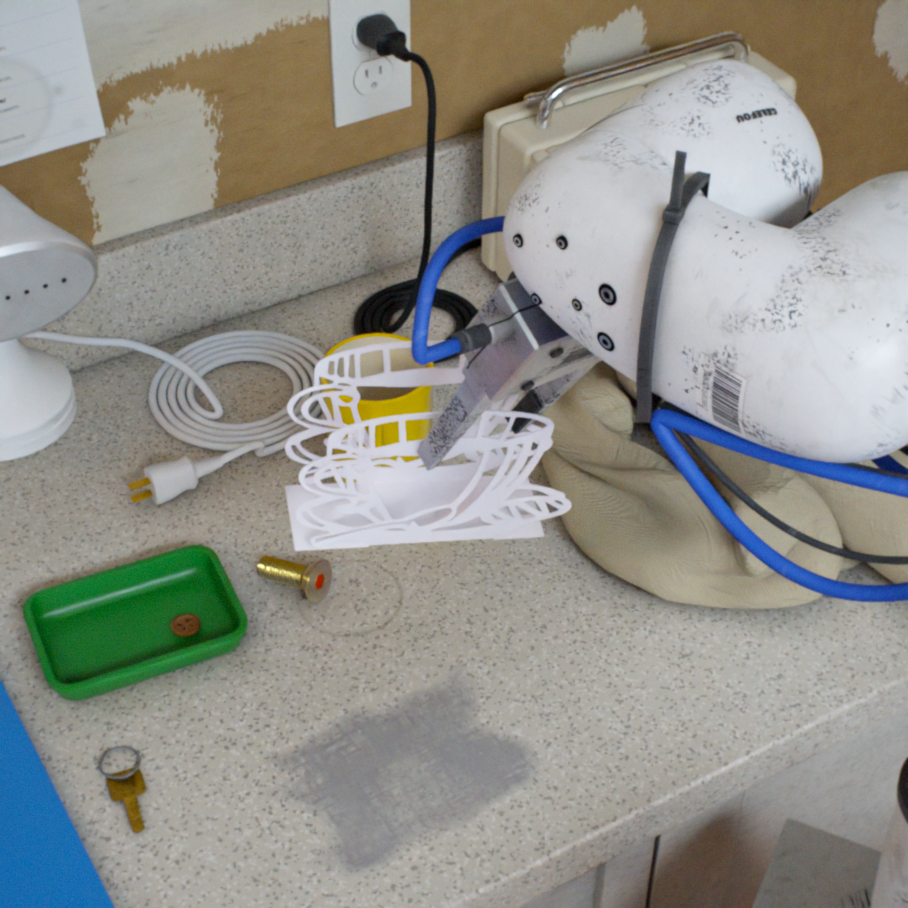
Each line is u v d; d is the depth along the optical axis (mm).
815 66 1609
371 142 1385
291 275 1399
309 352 1359
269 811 1023
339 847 1003
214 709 1083
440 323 1392
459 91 1401
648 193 568
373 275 1443
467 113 1419
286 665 1111
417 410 1186
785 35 1562
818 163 619
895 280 532
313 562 1183
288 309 1406
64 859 983
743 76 614
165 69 1244
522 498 881
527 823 1017
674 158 591
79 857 984
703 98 604
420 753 1056
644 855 1117
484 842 1007
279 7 1263
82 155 1251
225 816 1020
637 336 578
